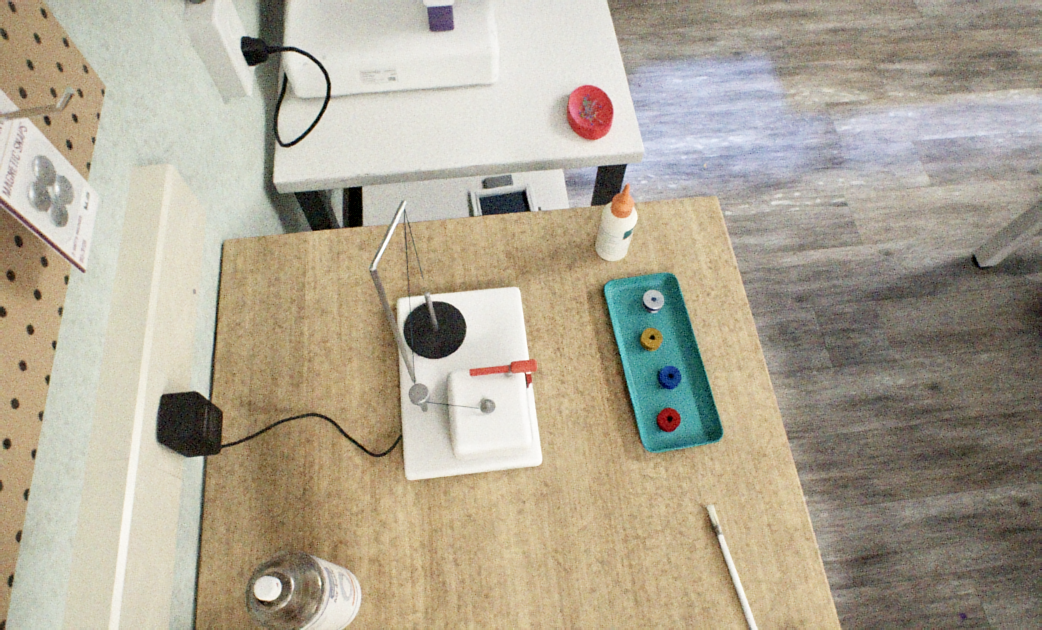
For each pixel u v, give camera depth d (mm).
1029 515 1556
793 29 2216
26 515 432
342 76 1033
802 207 1912
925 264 1841
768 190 1934
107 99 586
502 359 743
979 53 2190
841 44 2192
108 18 601
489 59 1038
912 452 1615
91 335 527
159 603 519
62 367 486
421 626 646
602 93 1066
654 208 856
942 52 2188
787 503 702
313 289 797
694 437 729
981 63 2171
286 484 700
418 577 664
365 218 1602
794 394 1672
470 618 650
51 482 461
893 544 1523
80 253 401
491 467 694
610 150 1046
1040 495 1577
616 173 1106
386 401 740
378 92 1079
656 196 1916
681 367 763
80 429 500
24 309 408
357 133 1050
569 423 734
